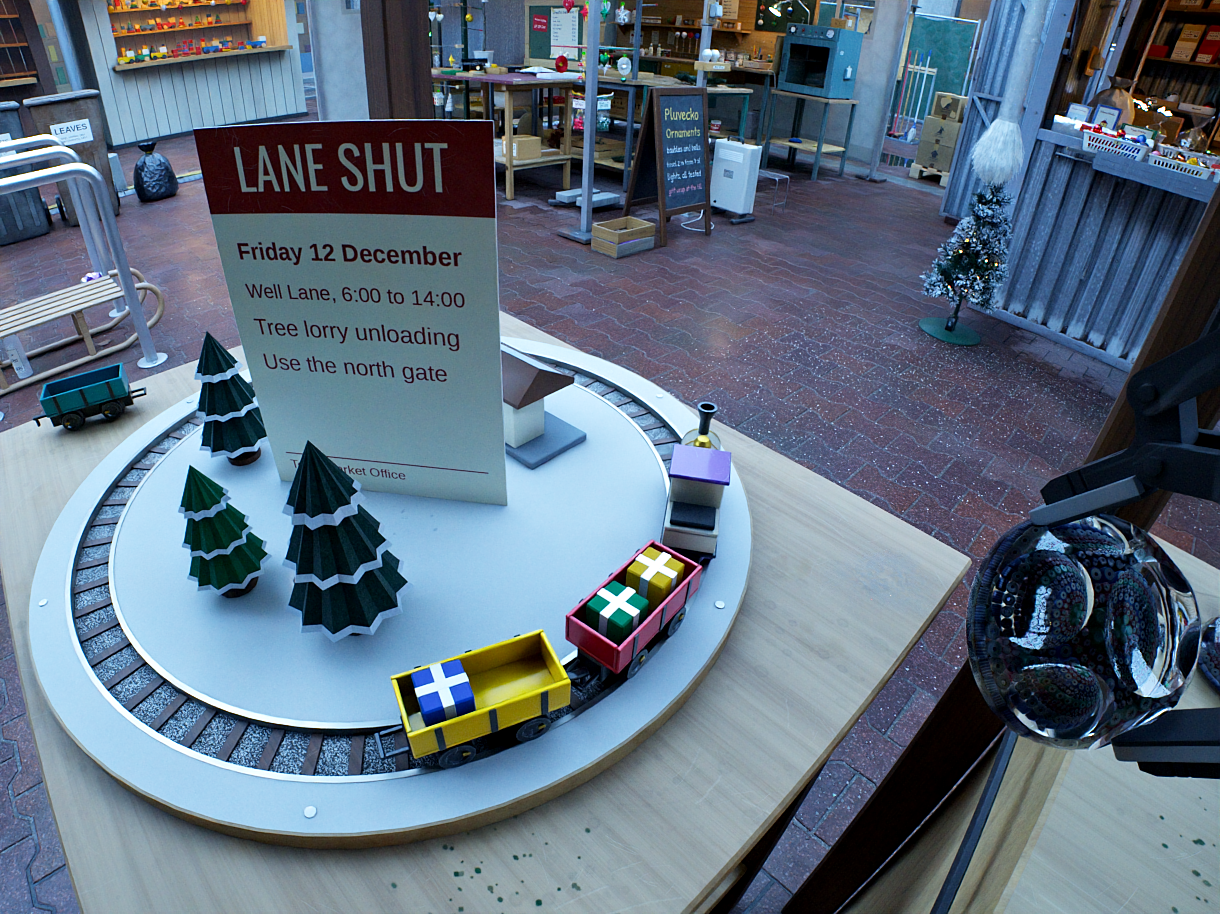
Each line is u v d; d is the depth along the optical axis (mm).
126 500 534
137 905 289
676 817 355
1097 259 2624
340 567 375
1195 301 306
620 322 2744
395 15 737
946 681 1330
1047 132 2550
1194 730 148
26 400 2118
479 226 403
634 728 383
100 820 322
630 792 367
